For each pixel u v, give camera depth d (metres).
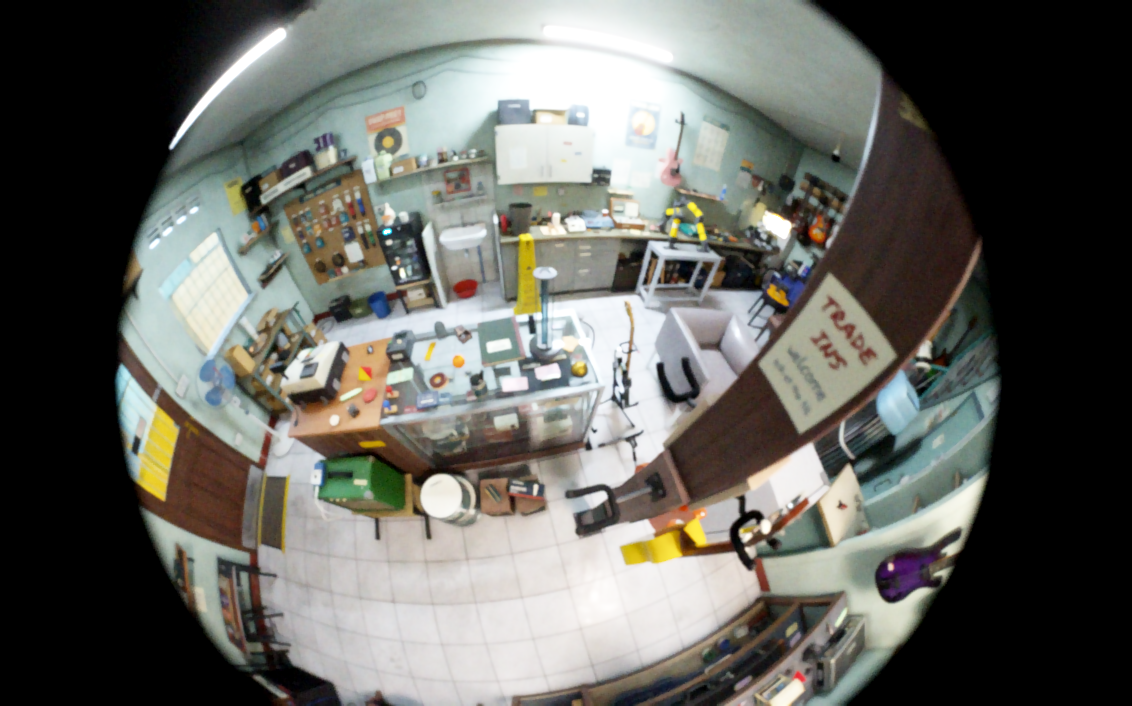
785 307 2.327
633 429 1.949
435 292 2.838
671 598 1.134
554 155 1.890
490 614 1.069
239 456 1.016
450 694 0.606
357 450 1.078
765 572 1.059
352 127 1.209
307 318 2.413
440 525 1.412
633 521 0.625
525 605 1.130
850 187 1.462
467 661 0.819
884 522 0.464
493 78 1.326
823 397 0.140
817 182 1.850
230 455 0.903
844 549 0.530
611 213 2.576
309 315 2.457
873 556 0.330
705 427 0.313
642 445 1.863
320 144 1.058
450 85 1.271
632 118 1.854
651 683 0.675
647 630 1.001
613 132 1.980
